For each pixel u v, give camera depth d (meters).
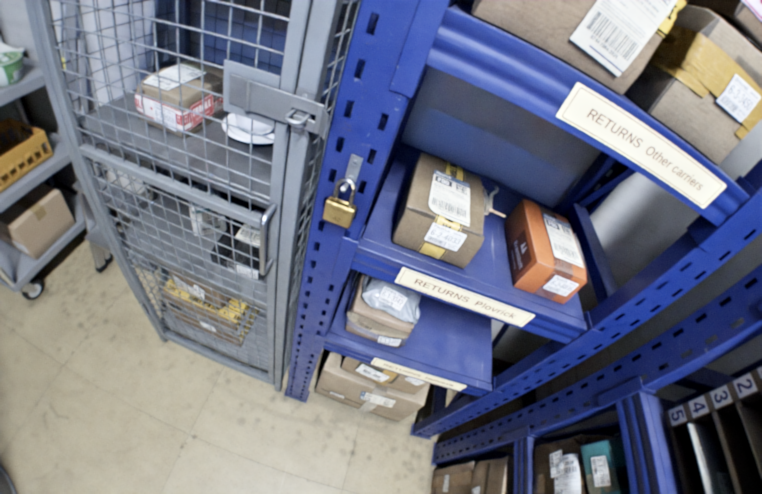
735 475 0.295
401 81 0.318
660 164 0.315
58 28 0.696
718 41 0.239
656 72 0.310
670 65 0.287
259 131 0.587
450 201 0.514
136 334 1.085
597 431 0.743
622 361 0.548
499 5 0.274
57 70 0.365
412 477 1.092
